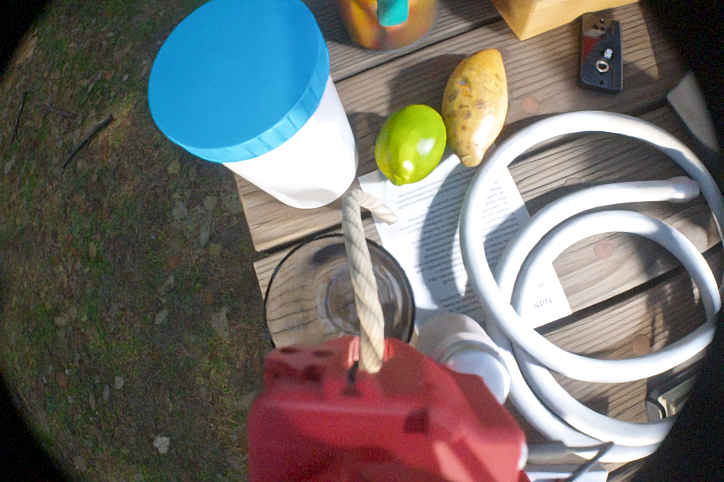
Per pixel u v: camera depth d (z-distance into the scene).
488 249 0.276
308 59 0.158
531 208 0.275
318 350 0.096
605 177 0.267
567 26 0.295
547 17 0.275
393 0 0.203
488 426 0.072
